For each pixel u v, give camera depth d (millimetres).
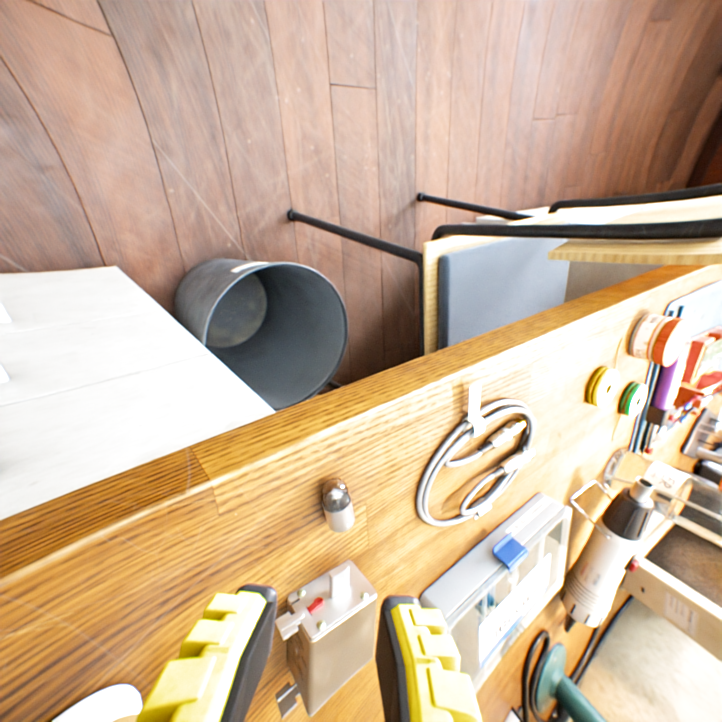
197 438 227
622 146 1720
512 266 735
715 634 591
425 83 1058
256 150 855
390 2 946
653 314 458
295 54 851
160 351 348
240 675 109
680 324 418
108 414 256
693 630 607
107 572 170
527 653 523
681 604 604
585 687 690
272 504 210
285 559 227
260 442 211
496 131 1262
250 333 960
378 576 287
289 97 865
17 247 693
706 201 555
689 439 703
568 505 478
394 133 1044
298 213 910
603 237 455
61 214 707
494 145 1274
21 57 661
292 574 234
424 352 706
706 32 1757
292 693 241
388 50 971
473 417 287
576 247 467
